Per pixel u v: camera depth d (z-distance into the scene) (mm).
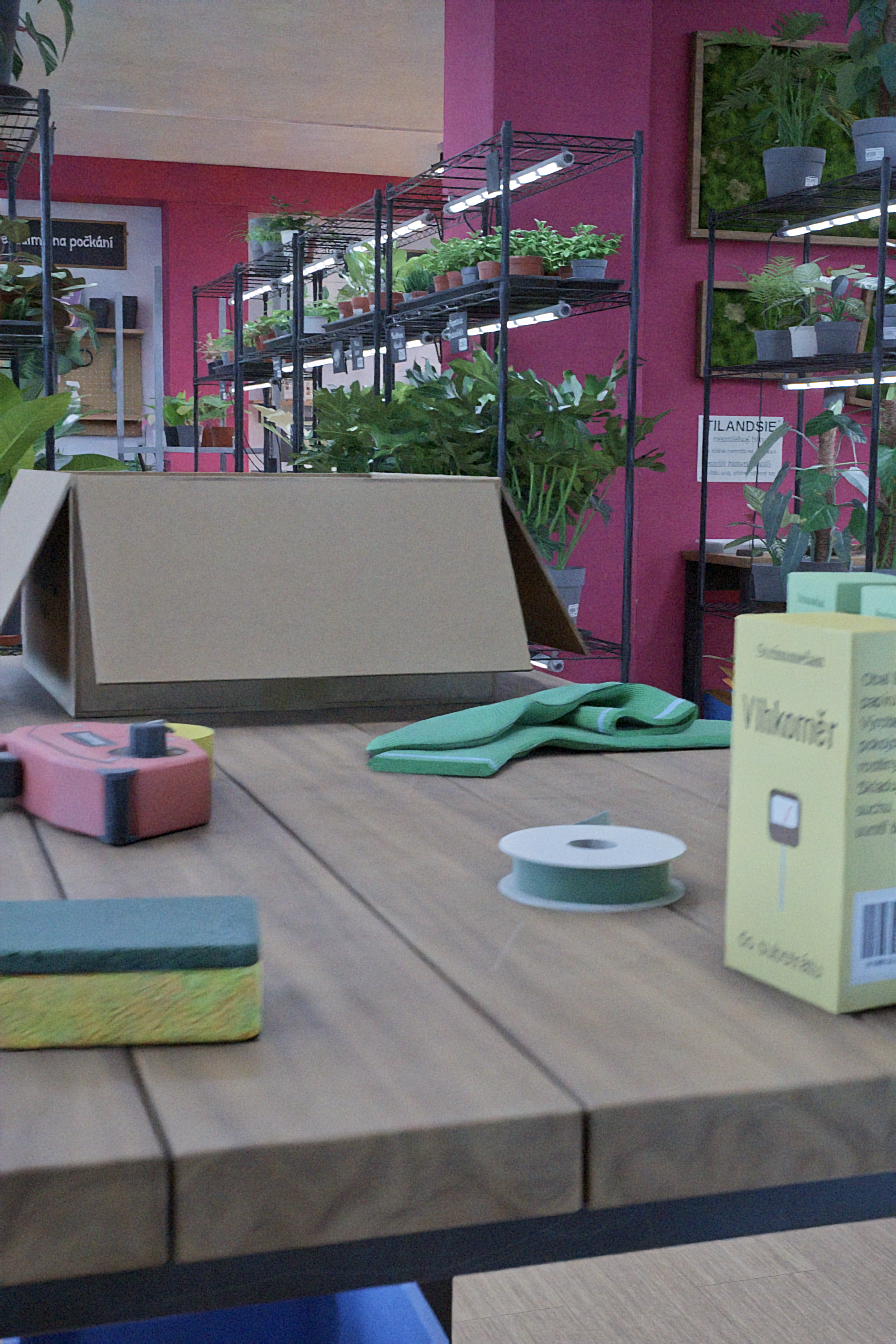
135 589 1194
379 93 8697
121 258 11096
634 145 3840
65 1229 463
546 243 3848
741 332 5601
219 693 1270
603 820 850
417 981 625
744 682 630
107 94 8809
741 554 5326
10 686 1403
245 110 9167
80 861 803
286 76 8336
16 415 3457
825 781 591
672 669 5707
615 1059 546
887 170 4138
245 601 1216
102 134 9910
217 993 553
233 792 972
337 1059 543
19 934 561
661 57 5440
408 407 4326
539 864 737
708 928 703
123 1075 527
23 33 7558
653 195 5487
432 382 4198
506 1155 500
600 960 653
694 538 5674
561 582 4008
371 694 1309
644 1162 513
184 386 11033
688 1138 517
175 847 834
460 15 5415
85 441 11182
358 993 610
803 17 4540
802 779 602
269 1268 530
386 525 1277
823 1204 588
